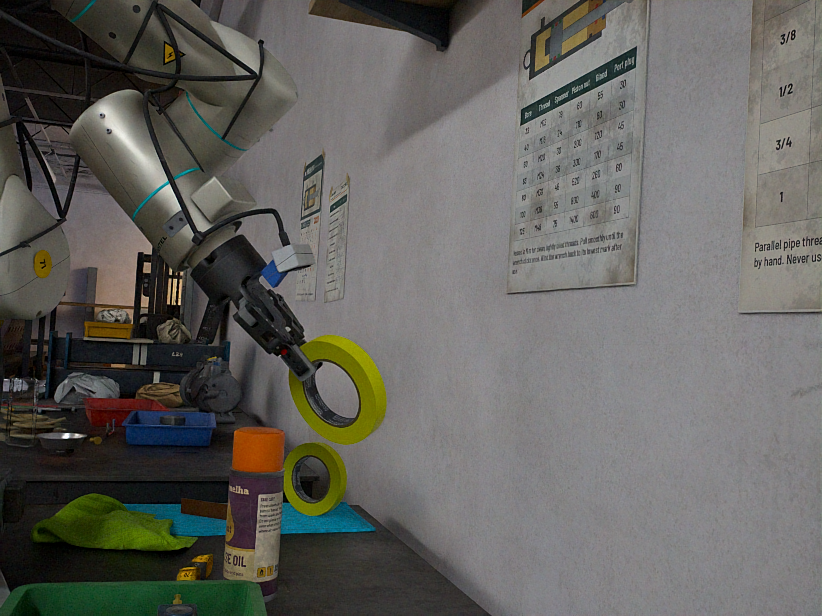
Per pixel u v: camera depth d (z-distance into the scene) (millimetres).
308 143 2559
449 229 1330
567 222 955
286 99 951
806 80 620
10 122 818
